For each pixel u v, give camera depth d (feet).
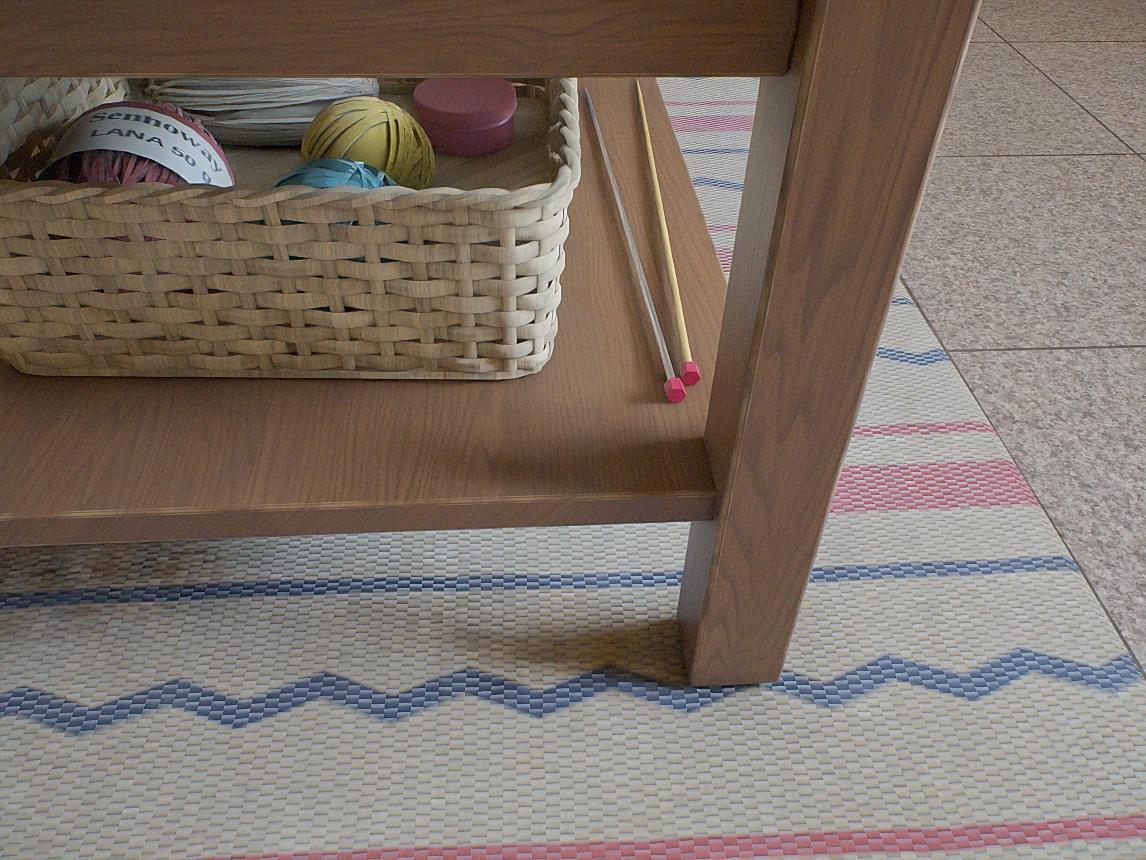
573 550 1.709
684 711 1.467
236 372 1.379
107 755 1.391
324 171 1.360
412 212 1.185
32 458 1.256
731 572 1.299
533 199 1.181
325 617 1.585
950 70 0.847
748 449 1.144
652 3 0.828
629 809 1.346
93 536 1.210
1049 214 2.743
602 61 0.859
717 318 1.541
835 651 1.558
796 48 0.859
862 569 1.693
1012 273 2.494
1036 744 1.441
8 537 1.201
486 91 1.926
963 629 1.599
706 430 1.297
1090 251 2.589
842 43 0.824
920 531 1.766
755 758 1.411
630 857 1.296
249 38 0.824
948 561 1.712
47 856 1.280
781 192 0.922
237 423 1.318
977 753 1.427
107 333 1.324
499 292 1.278
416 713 1.454
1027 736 1.451
